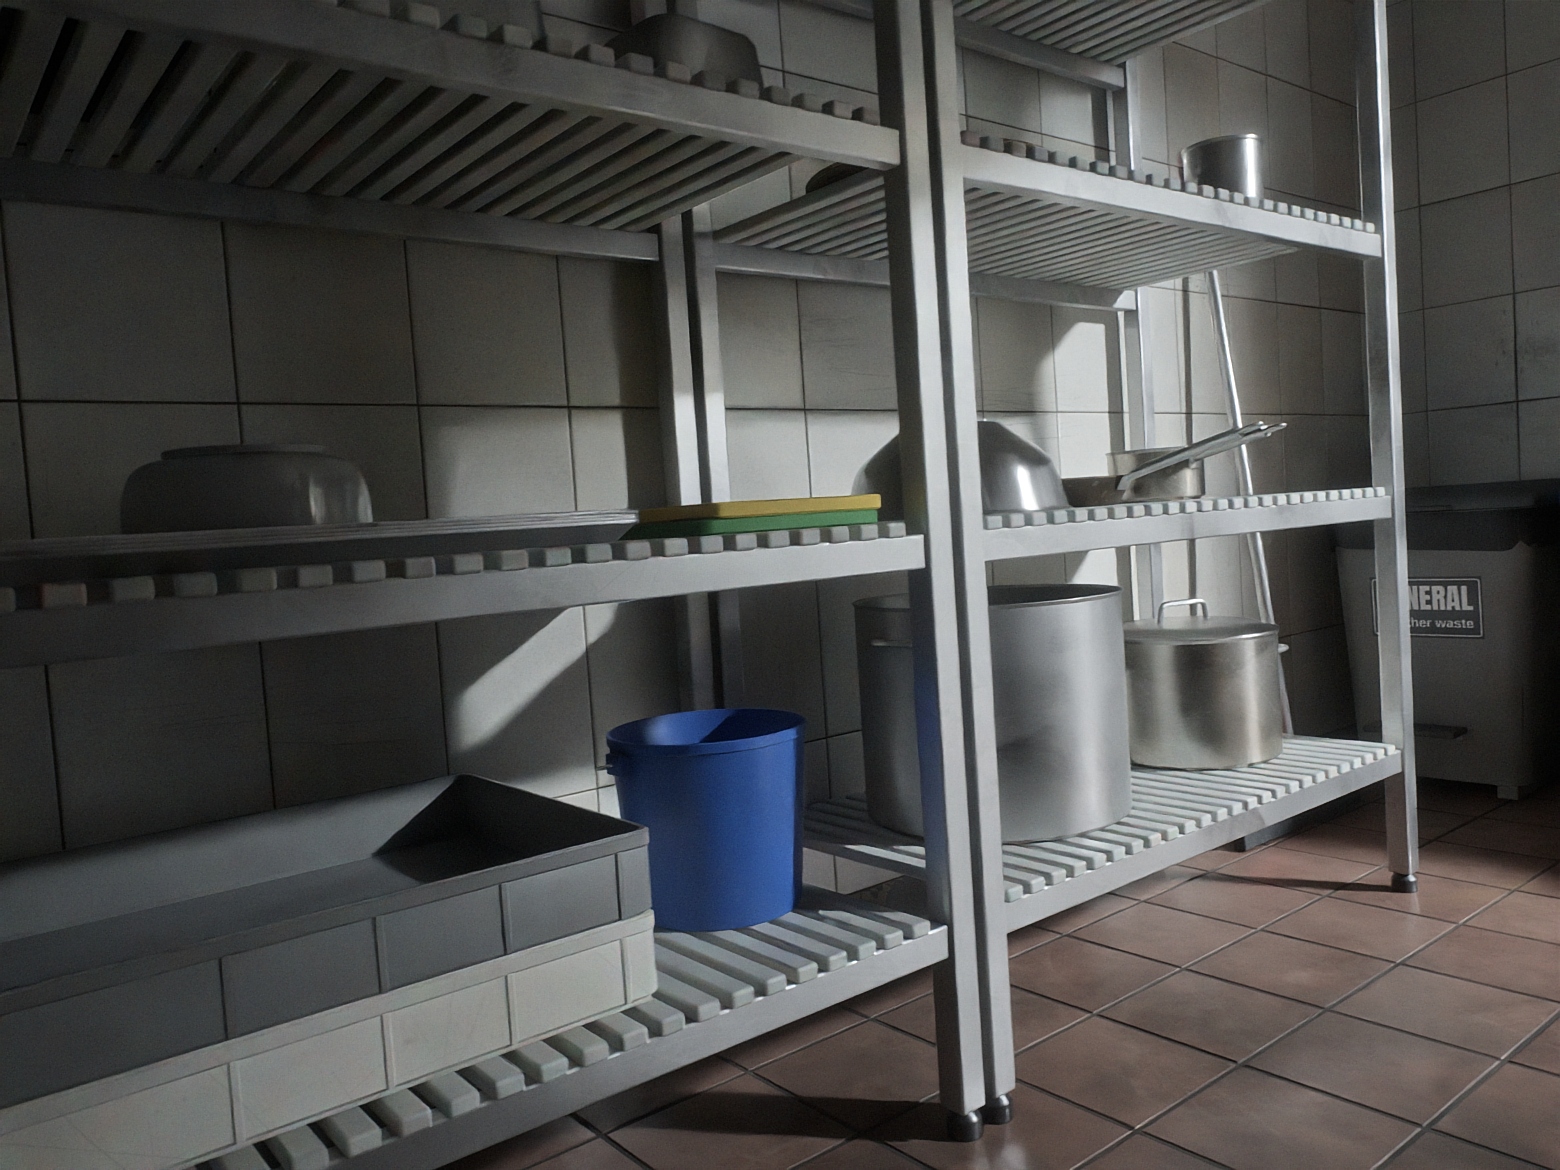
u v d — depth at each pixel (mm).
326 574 826
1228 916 1853
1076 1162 1191
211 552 818
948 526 1220
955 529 1240
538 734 1487
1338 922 1797
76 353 1171
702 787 1191
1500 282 2746
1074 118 2171
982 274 1931
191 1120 805
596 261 1541
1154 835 1456
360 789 1347
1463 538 2380
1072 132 2167
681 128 1035
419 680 1390
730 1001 1051
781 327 1735
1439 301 2852
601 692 1544
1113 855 1403
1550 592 2407
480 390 1439
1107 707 1488
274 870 1214
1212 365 2460
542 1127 1334
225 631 789
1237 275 2522
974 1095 1245
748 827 1207
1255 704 1773
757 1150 1254
